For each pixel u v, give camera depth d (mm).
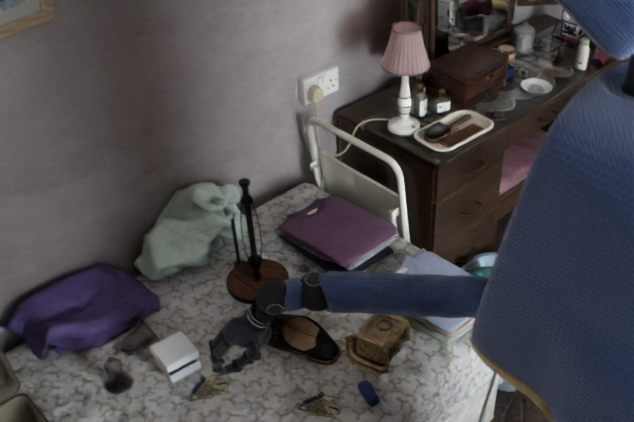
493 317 1167
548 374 1132
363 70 2585
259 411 1872
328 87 2453
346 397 1917
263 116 2339
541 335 1108
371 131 2482
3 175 1762
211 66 2093
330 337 2023
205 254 2162
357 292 1669
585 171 922
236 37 2109
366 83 2630
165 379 1924
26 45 1649
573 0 938
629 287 949
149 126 2032
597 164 913
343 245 2203
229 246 2304
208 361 1974
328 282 1682
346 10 2382
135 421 1825
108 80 1864
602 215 925
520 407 2639
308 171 2626
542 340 1111
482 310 1182
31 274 1960
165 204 2209
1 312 1939
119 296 2054
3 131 1708
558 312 1059
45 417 1678
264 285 1692
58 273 2028
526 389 1199
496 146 2586
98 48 1798
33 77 1702
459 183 2519
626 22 924
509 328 1152
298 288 1687
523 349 1153
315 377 1958
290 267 2252
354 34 2465
